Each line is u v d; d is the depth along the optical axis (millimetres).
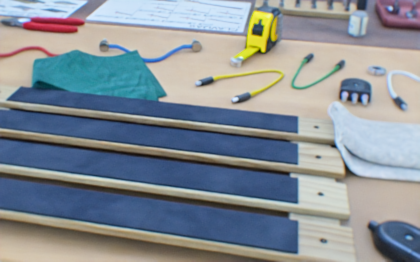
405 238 476
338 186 540
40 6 1169
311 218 507
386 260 476
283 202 514
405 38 1023
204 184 535
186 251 481
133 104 694
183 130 634
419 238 476
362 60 915
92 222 481
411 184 583
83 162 567
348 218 503
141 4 1198
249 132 645
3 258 471
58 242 489
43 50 918
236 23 1086
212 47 959
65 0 1216
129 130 631
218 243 460
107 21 1084
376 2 1194
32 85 768
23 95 712
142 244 488
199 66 877
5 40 971
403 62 910
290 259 450
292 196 520
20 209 494
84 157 576
